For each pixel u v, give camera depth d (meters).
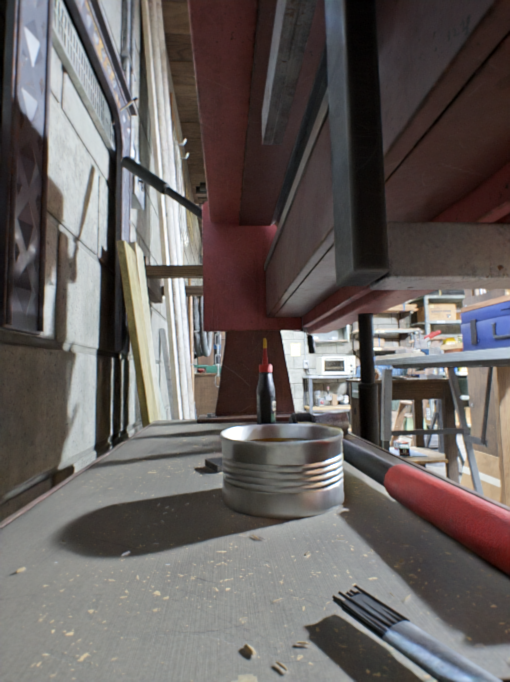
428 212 0.265
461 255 0.107
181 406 1.254
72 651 0.122
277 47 0.237
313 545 0.194
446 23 0.139
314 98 0.408
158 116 1.341
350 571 0.168
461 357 1.386
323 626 0.132
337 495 0.247
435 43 0.146
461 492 0.198
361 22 0.109
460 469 3.316
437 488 0.209
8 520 0.234
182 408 1.253
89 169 0.800
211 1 0.305
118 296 0.908
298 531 0.212
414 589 0.153
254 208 0.664
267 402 0.591
